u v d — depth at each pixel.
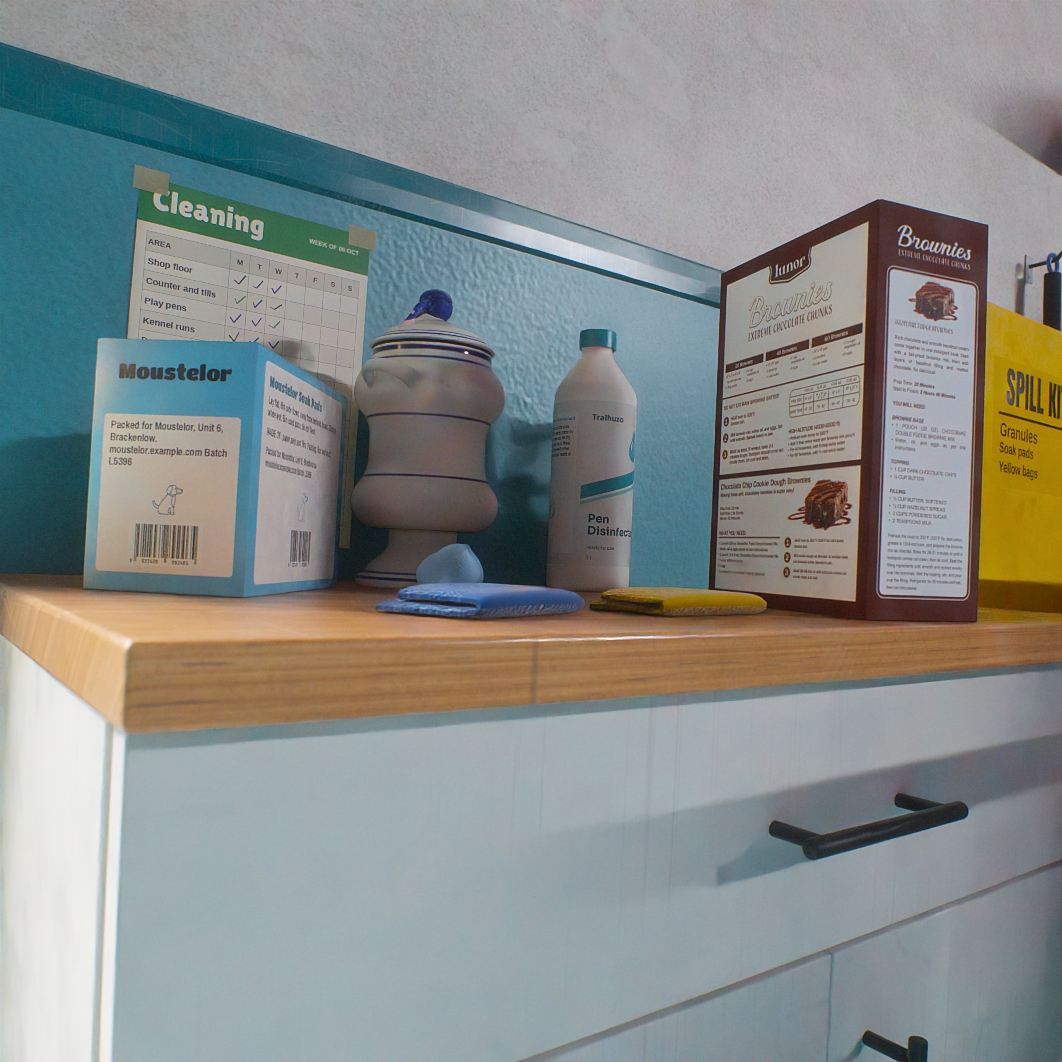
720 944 0.501
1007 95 1.628
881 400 0.610
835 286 0.650
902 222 0.618
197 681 0.311
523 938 0.421
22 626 0.475
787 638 0.498
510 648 0.388
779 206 1.244
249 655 0.321
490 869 0.410
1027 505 1.286
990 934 0.682
